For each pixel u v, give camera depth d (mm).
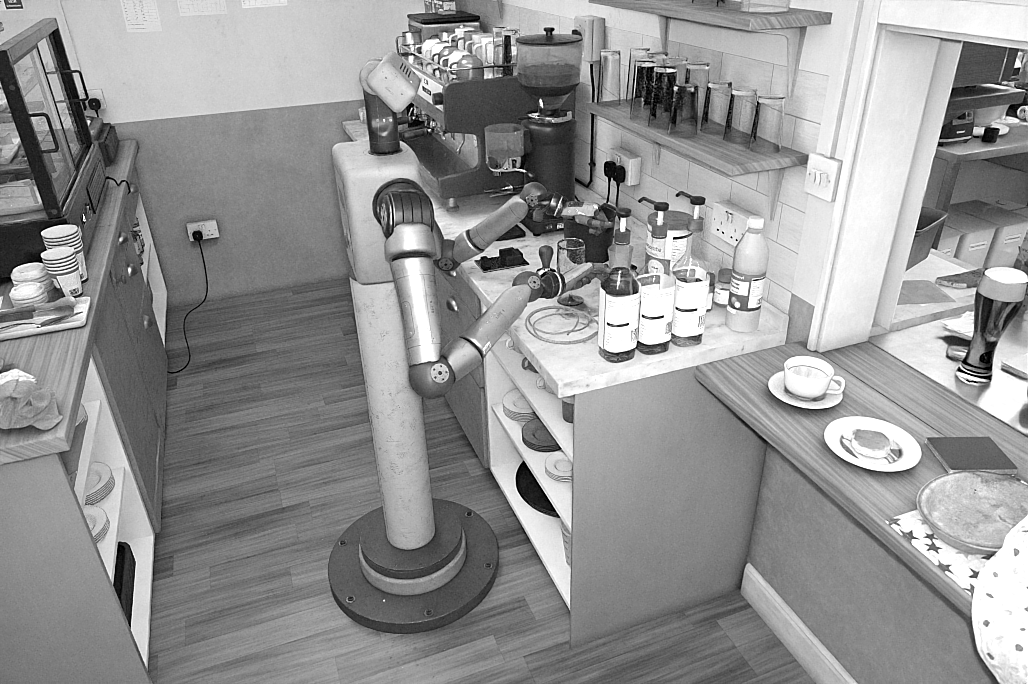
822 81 1580
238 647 2144
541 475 2190
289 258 4202
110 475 2114
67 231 2117
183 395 3317
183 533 2555
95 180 2670
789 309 1824
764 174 1812
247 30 3618
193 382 3411
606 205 1635
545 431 2327
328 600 2286
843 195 1568
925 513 1211
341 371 3465
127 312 2649
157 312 3782
